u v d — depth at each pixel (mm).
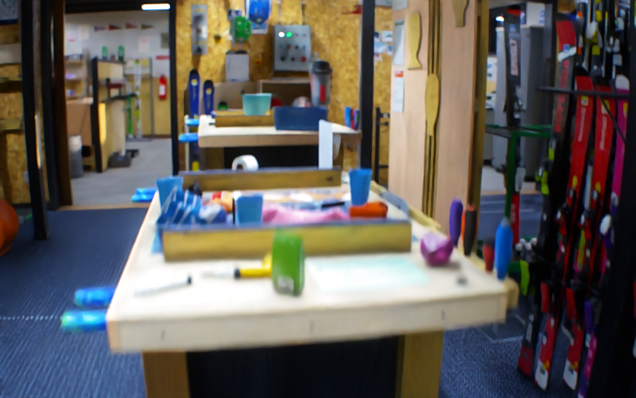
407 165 3554
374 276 1081
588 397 1820
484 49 2592
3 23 4622
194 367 1158
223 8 5020
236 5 5036
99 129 7016
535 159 6674
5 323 2683
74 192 5940
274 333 943
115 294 974
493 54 8015
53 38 4907
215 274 1051
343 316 961
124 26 10431
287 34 5047
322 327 958
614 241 1696
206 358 1159
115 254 3867
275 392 1209
